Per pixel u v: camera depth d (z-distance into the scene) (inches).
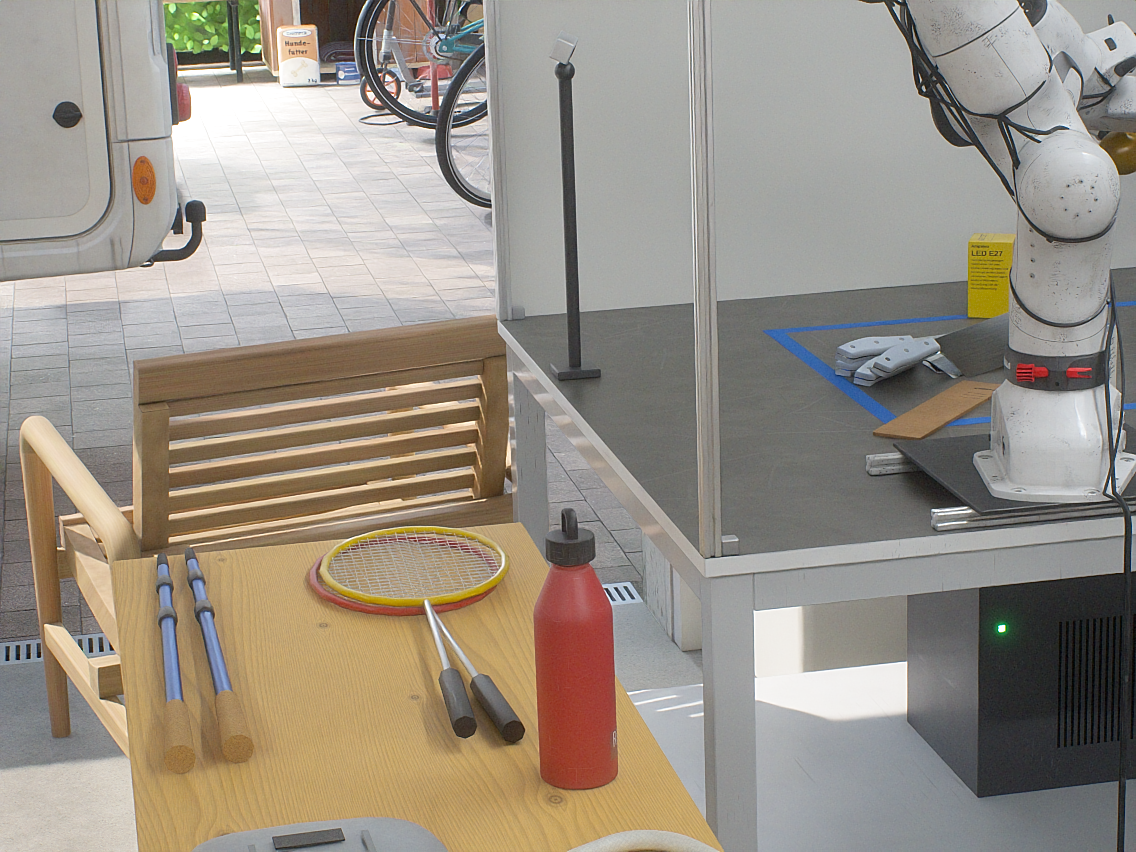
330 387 156.86
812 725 153.80
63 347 297.05
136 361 151.02
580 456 245.54
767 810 142.11
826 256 158.04
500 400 160.97
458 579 117.36
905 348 136.89
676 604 193.63
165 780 96.10
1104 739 143.41
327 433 158.50
